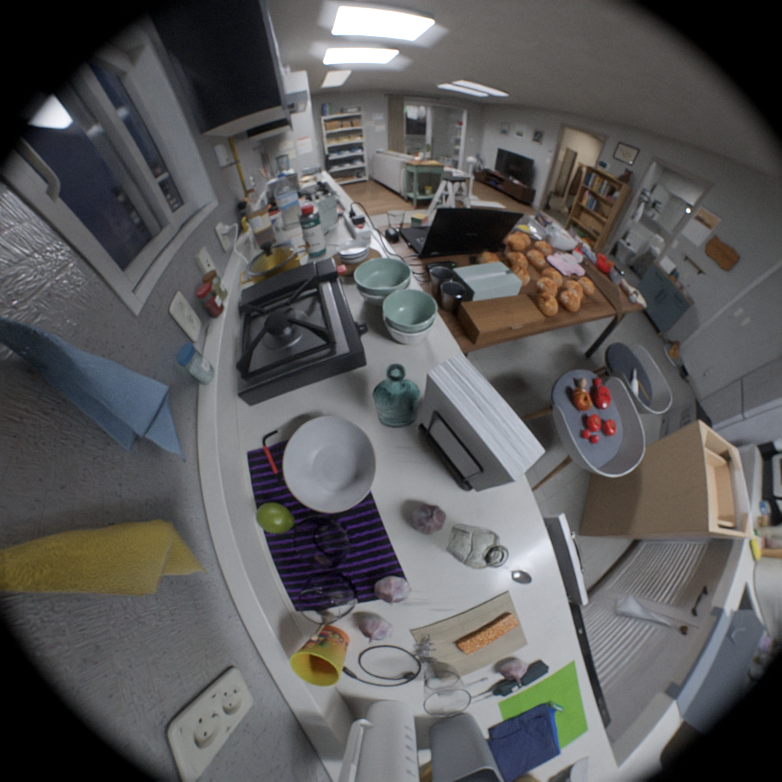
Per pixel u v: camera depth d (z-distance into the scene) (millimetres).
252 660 146
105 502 92
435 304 486
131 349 191
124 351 174
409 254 867
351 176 3536
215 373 416
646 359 924
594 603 616
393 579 309
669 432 1078
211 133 286
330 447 432
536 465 1217
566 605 267
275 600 272
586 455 743
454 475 417
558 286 793
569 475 1173
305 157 1442
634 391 818
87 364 83
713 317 920
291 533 364
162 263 257
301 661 173
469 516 388
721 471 352
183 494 251
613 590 599
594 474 1117
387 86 1566
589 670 173
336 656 185
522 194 3023
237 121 292
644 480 644
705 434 359
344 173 3500
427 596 318
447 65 780
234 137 497
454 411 294
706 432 362
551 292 735
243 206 694
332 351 452
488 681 193
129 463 152
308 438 413
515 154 2536
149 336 241
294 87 656
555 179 2720
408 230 938
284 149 1247
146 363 230
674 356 1512
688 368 1488
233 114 247
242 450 435
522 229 1000
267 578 298
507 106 1807
